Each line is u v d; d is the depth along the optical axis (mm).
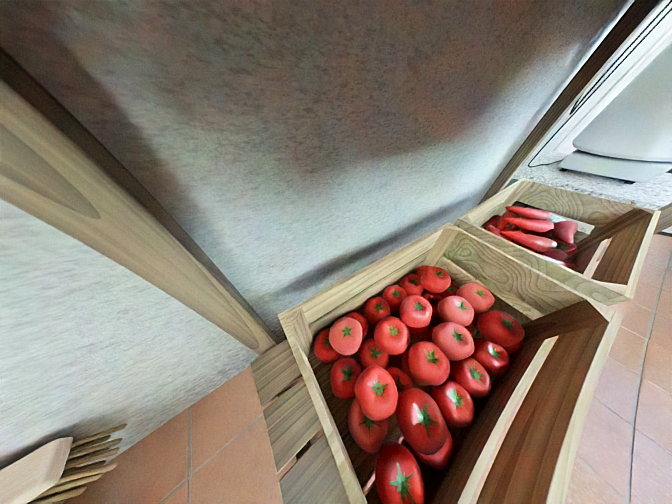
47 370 245
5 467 306
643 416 559
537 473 200
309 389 217
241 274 314
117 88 145
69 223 134
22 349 218
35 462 277
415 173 436
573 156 835
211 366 440
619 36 532
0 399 241
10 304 190
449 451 285
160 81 152
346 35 201
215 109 176
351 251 488
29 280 185
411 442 257
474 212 551
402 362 383
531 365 350
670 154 694
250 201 244
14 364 224
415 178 449
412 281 504
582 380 249
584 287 376
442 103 346
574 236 683
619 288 356
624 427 538
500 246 453
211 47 156
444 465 278
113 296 228
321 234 371
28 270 181
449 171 535
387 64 243
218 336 385
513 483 209
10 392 241
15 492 263
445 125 391
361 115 262
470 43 304
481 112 442
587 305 333
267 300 404
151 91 153
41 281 189
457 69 319
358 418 300
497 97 444
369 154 314
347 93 234
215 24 152
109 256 155
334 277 525
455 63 309
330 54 201
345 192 336
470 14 275
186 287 209
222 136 189
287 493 292
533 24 367
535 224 616
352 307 447
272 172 238
